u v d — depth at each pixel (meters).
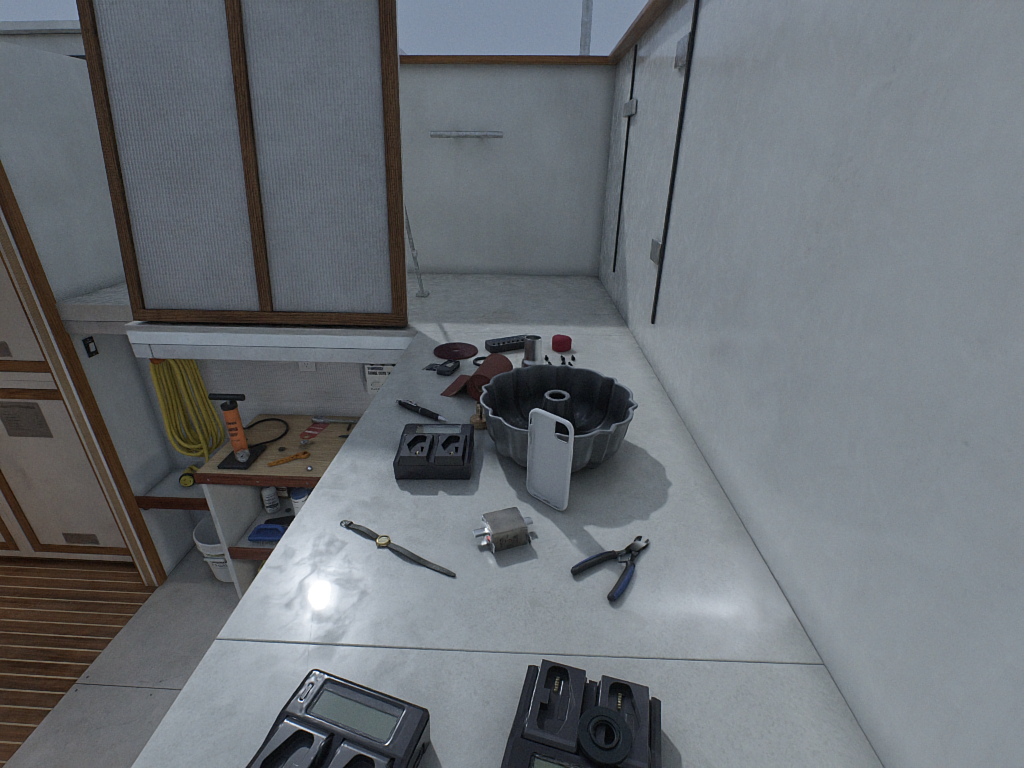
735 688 0.454
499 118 1.859
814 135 0.517
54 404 1.856
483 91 1.822
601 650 0.489
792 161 0.560
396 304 1.385
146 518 2.074
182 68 1.253
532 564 0.593
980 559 0.317
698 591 0.557
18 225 1.503
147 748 0.401
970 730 0.319
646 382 1.088
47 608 2.033
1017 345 0.296
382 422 0.910
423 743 0.393
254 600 0.539
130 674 1.778
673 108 1.038
